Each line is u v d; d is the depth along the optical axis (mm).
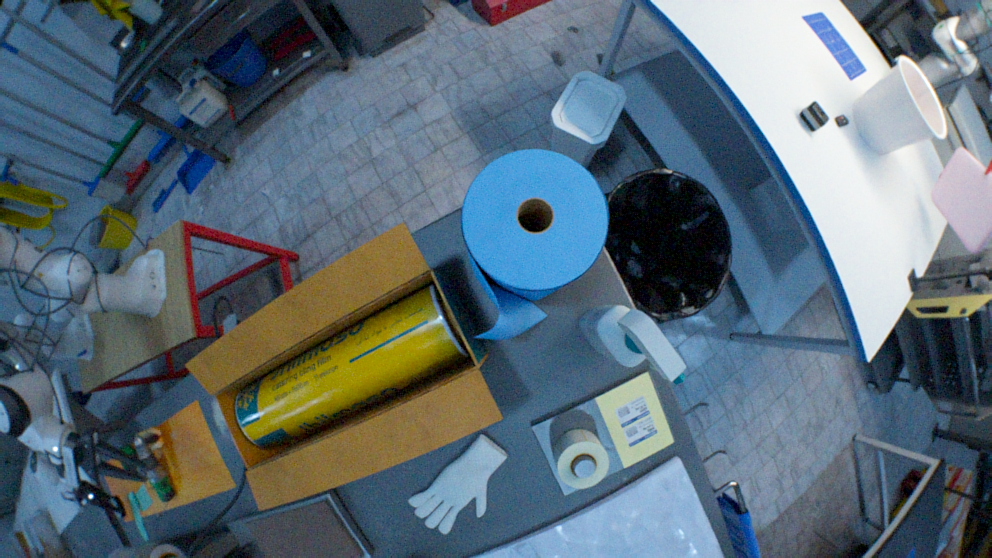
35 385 197
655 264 1238
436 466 591
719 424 1416
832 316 1451
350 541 540
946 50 384
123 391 1416
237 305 1464
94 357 712
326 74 1560
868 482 1359
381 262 439
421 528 580
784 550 1341
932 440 1354
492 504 585
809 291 1232
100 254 1486
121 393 1415
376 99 1541
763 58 720
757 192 1215
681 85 1303
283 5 1265
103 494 472
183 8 707
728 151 1279
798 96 712
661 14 739
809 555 1328
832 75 723
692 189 944
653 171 927
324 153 1520
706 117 1291
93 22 458
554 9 1584
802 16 741
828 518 1349
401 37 1530
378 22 1334
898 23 1296
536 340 608
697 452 590
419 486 587
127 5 533
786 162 694
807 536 1344
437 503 571
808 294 1231
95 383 704
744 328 1450
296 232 1490
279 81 1328
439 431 431
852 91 720
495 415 431
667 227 1155
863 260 675
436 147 1517
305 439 545
